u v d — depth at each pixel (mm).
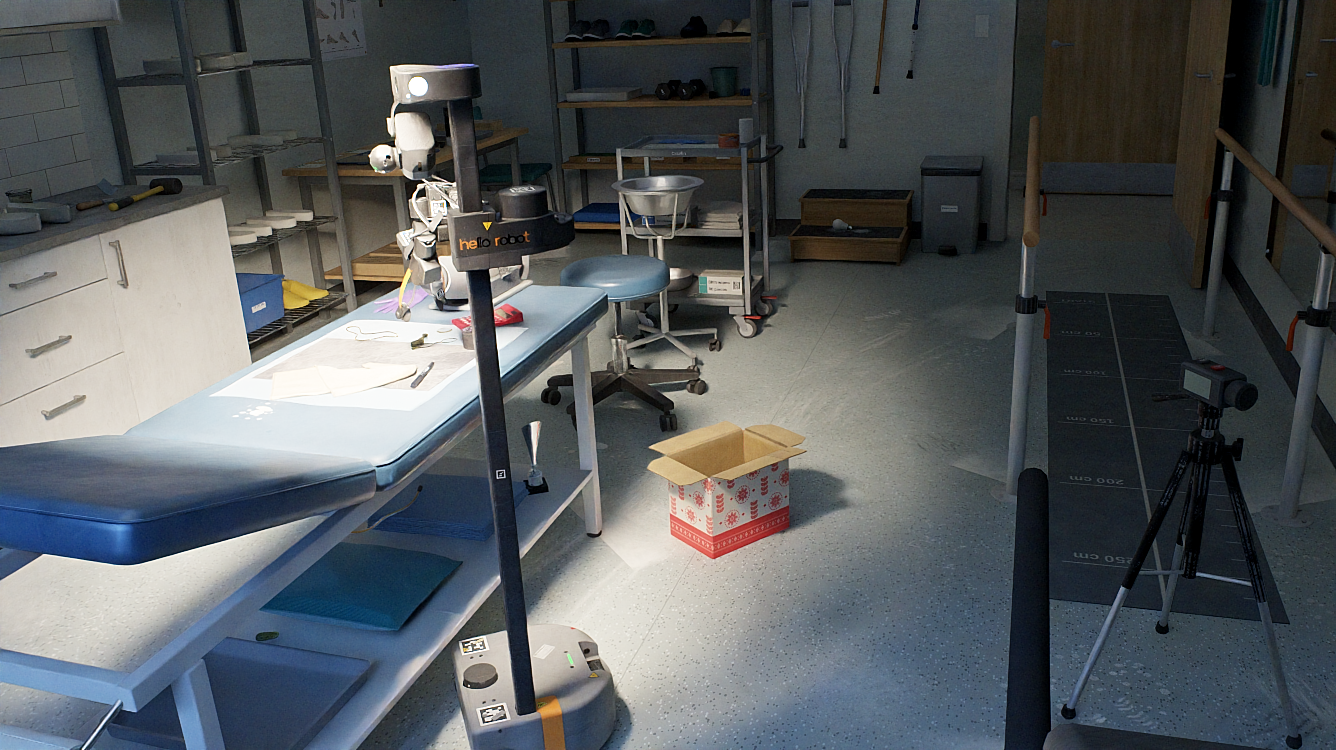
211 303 3983
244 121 5002
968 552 3043
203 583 3081
